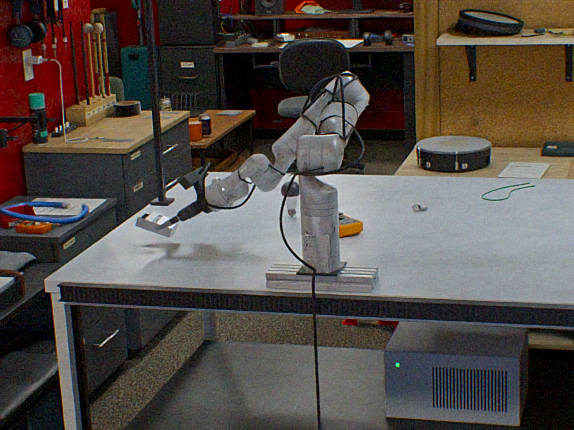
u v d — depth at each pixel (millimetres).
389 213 3762
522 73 4595
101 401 4590
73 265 3406
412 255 3357
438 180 4117
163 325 5143
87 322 4478
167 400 4003
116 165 4745
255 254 3429
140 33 8682
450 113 4702
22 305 3806
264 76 8521
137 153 4827
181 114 5301
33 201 4684
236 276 3253
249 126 7621
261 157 3361
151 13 3836
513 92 4622
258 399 3979
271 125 8797
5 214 4331
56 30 5109
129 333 4922
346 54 7219
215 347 4426
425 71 4677
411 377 3754
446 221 3653
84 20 5364
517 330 3862
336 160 3024
